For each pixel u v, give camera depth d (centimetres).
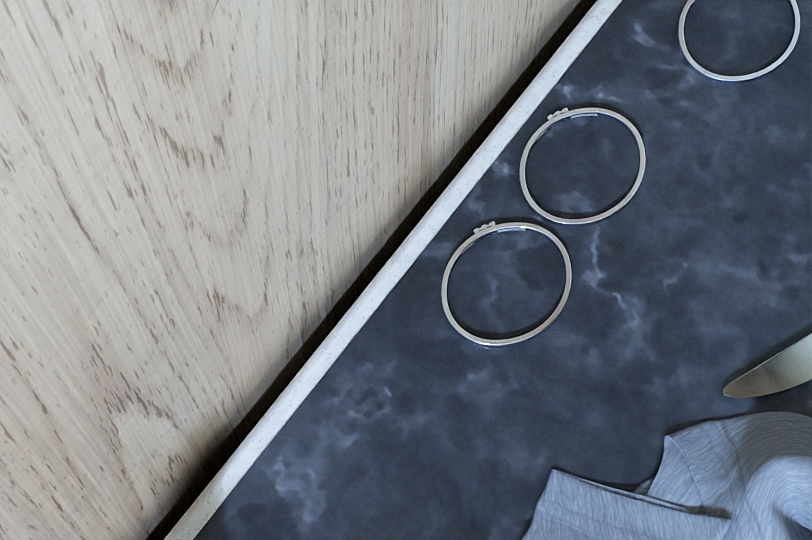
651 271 74.4
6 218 46.1
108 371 58.4
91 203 50.0
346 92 62.7
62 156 46.8
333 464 71.2
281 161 61.0
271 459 71.4
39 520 60.8
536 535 69.0
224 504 70.7
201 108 52.7
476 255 74.9
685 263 74.5
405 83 67.7
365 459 71.3
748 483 67.2
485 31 72.7
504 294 74.1
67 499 62.0
